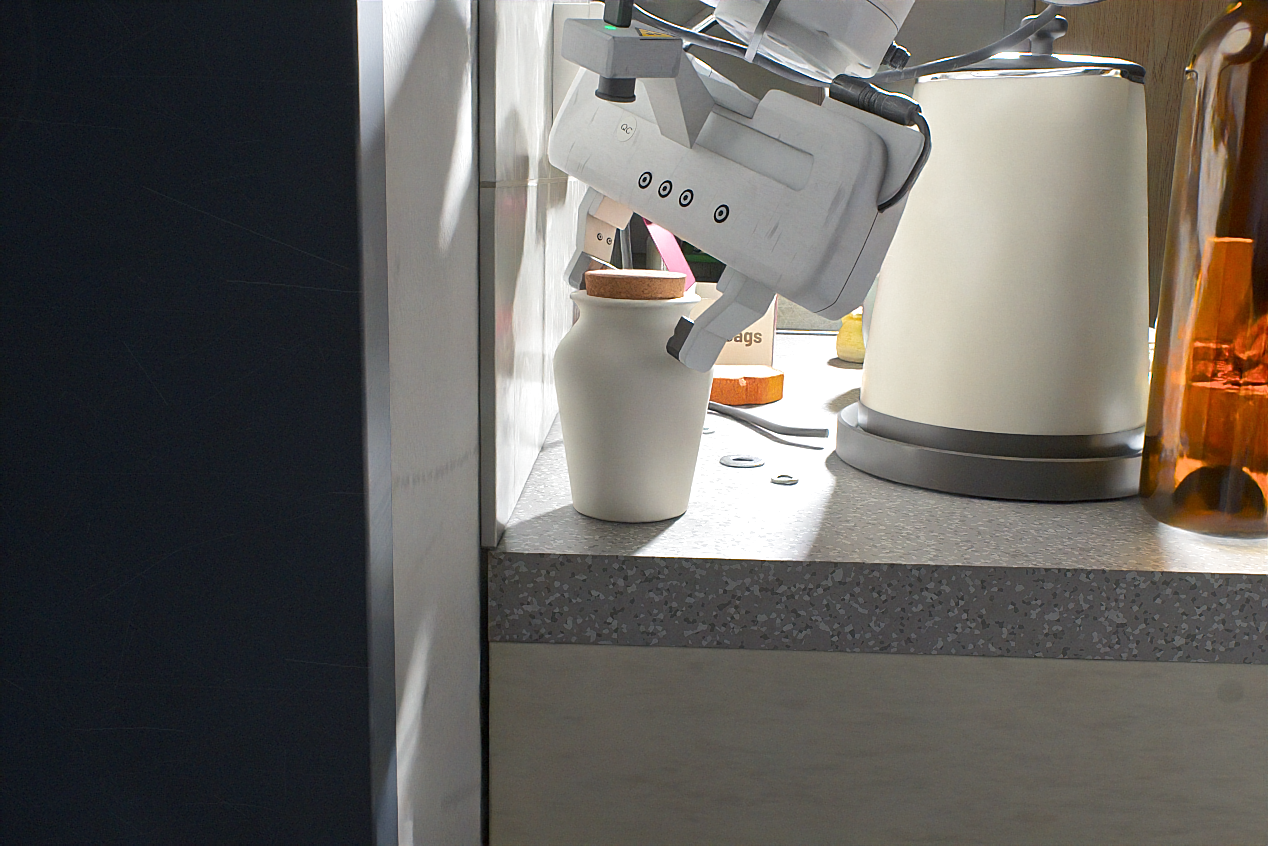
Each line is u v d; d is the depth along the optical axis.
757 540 0.537
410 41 0.350
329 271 0.302
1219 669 0.517
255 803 0.332
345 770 0.330
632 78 0.491
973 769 0.528
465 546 0.476
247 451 0.312
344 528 0.316
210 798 0.332
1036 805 0.531
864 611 0.514
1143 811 0.531
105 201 0.300
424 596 0.394
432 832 0.421
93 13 0.291
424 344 0.383
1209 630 0.513
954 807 0.532
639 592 0.515
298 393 0.309
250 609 0.321
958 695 0.521
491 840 0.540
